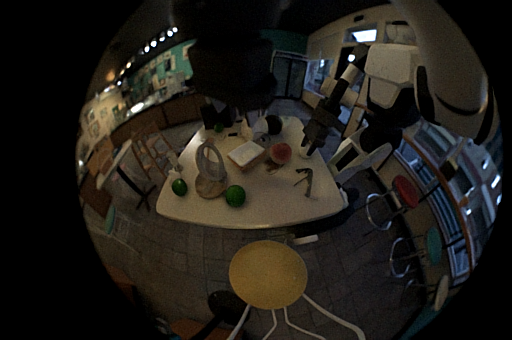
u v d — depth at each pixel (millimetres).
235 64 53
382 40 590
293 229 855
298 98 4054
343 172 446
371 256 612
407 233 656
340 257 657
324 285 463
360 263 580
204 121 476
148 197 554
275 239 766
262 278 274
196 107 1933
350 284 432
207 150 378
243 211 255
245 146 389
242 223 230
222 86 76
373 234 799
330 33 1561
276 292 229
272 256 364
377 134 353
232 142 459
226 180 304
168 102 1422
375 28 572
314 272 563
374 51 176
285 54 2677
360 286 389
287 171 383
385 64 167
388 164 1168
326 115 308
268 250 383
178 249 407
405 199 450
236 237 709
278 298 206
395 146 370
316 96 3082
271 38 2519
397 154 1082
